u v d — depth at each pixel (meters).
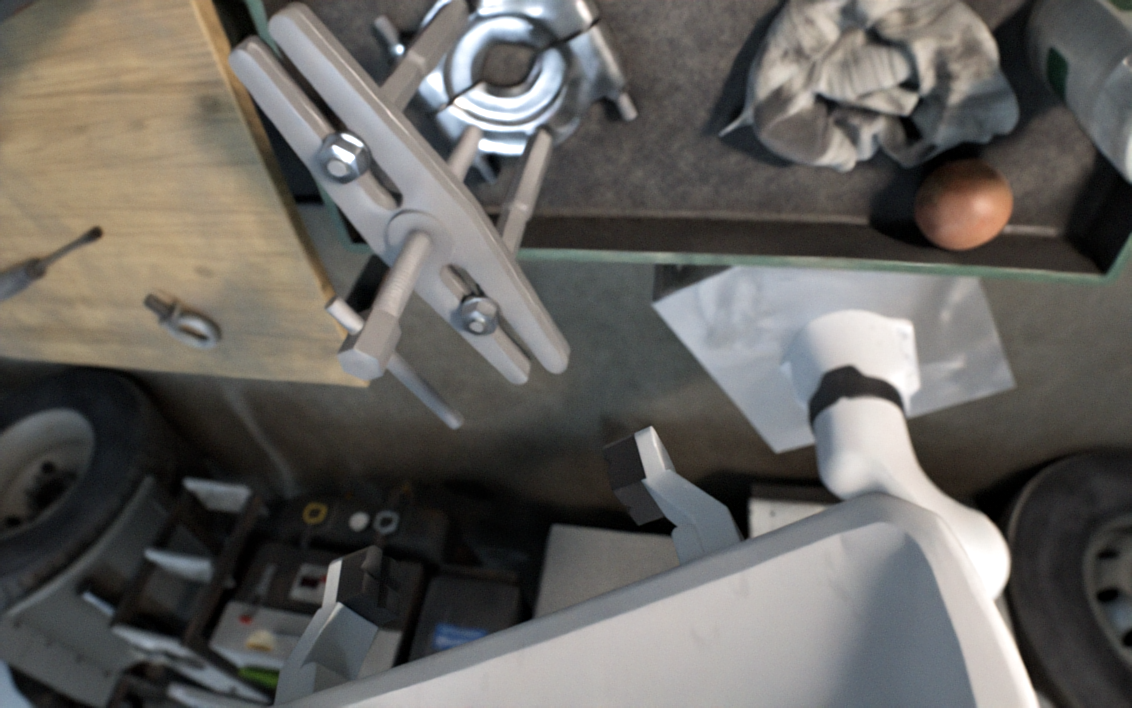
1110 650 1.482
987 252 0.528
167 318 0.676
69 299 0.724
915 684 0.090
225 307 0.687
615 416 2.185
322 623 0.170
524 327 0.393
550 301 1.818
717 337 0.914
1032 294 1.517
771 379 0.963
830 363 0.812
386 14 0.495
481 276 0.366
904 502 0.112
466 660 0.132
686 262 0.565
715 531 0.134
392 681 0.137
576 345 1.942
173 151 0.534
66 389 2.412
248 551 3.616
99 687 2.109
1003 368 0.865
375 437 2.550
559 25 0.455
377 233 0.354
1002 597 1.558
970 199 0.462
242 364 0.765
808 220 0.574
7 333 0.810
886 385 0.766
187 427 2.766
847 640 0.100
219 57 0.463
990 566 0.585
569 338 1.923
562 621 0.128
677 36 0.474
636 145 0.550
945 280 0.772
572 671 0.119
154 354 0.782
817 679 0.099
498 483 2.673
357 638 0.178
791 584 0.111
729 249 0.558
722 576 0.118
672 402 2.077
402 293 0.316
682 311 0.887
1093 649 1.482
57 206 0.607
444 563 2.087
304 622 1.828
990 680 0.083
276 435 2.675
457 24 0.426
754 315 0.871
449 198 0.328
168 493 2.157
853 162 0.501
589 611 0.127
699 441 2.216
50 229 0.635
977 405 1.853
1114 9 0.332
